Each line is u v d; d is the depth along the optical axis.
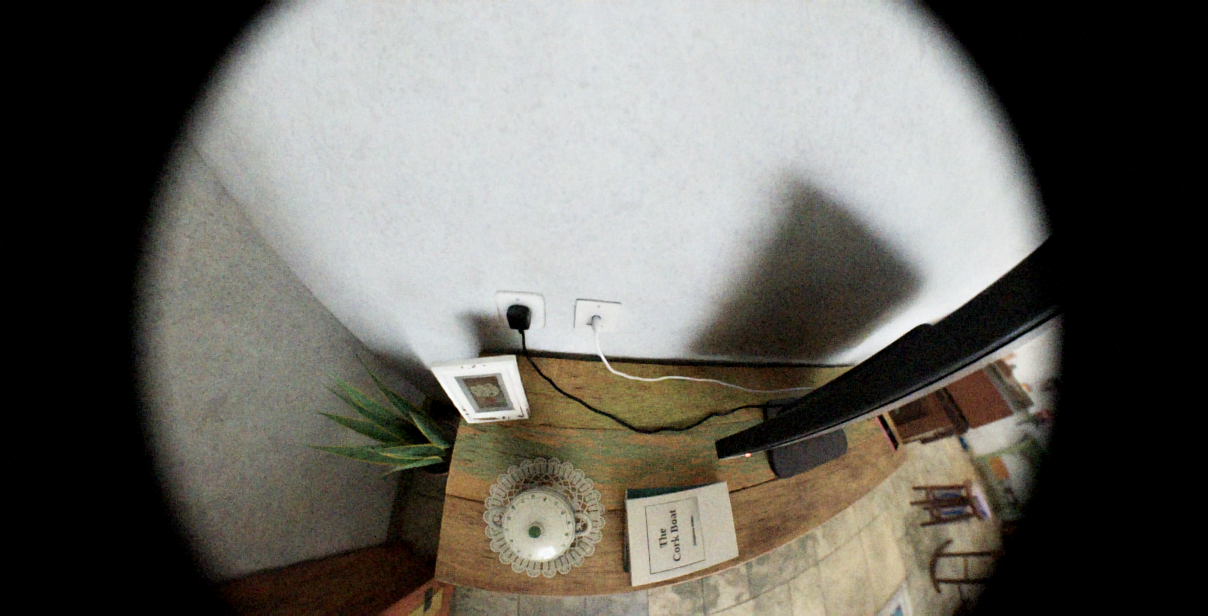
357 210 0.182
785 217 0.208
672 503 0.276
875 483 0.298
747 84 0.107
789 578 0.475
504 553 0.222
